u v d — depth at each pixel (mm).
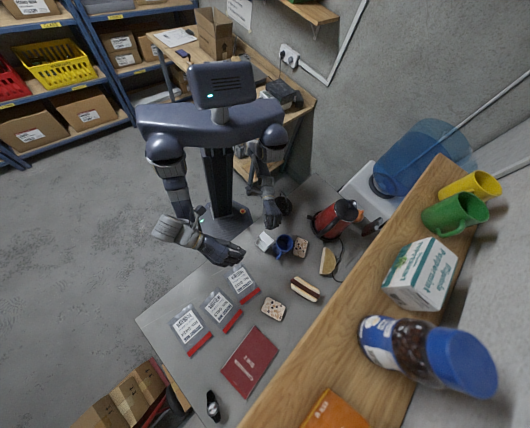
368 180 1155
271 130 724
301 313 835
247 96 540
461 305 397
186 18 2024
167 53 1493
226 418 648
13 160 1776
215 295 798
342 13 1086
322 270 909
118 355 1329
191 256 1701
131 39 1689
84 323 1369
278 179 2256
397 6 924
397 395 327
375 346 309
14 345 1255
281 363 744
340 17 1103
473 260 464
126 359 1327
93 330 1361
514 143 759
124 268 1564
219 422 641
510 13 731
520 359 267
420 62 977
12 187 1673
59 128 1747
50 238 1558
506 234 449
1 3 1276
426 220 496
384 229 476
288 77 1551
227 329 751
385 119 1238
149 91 2242
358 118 1356
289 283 881
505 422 234
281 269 903
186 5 1735
